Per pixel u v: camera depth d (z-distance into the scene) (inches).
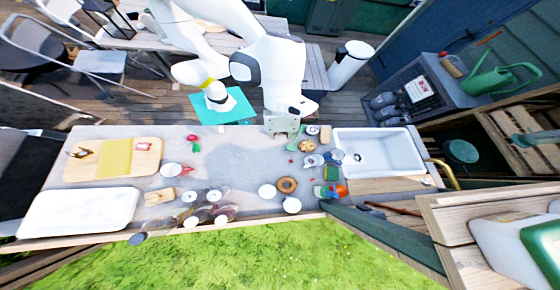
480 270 8.30
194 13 12.04
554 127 37.61
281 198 26.89
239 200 25.73
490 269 8.41
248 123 69.51
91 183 23.53
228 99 33.60
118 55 53.76
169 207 23.82
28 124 42.78
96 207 22.35
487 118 39.62
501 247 7.82
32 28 42.21
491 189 10.92
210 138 29.33
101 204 22.58
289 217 23.45
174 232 20.55
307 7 97.43
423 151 35.98
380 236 13.72
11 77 59.73
